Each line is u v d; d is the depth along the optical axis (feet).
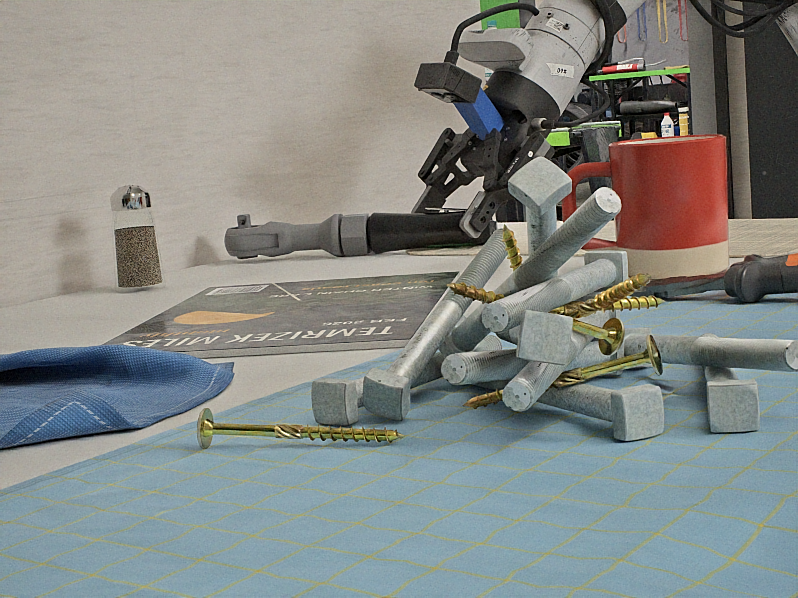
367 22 4.798
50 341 2.869
